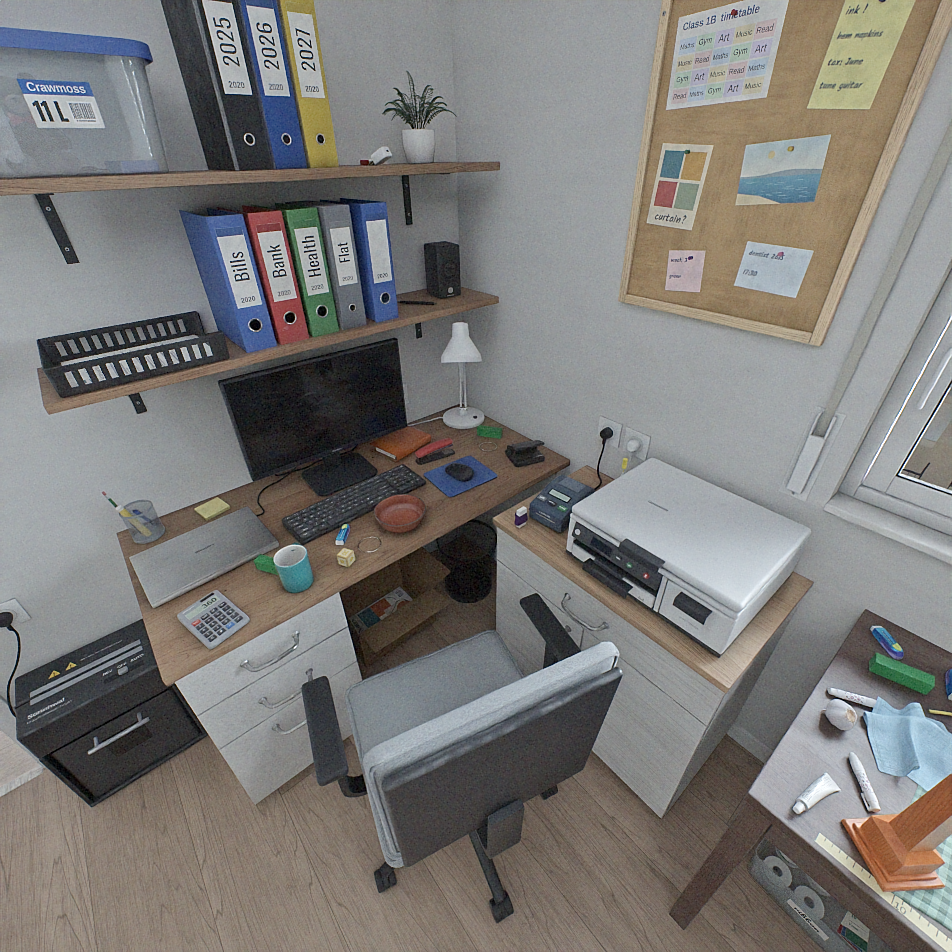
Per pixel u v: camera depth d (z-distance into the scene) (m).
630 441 1.428
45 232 1.040
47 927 1.232
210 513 1.443
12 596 1.293
